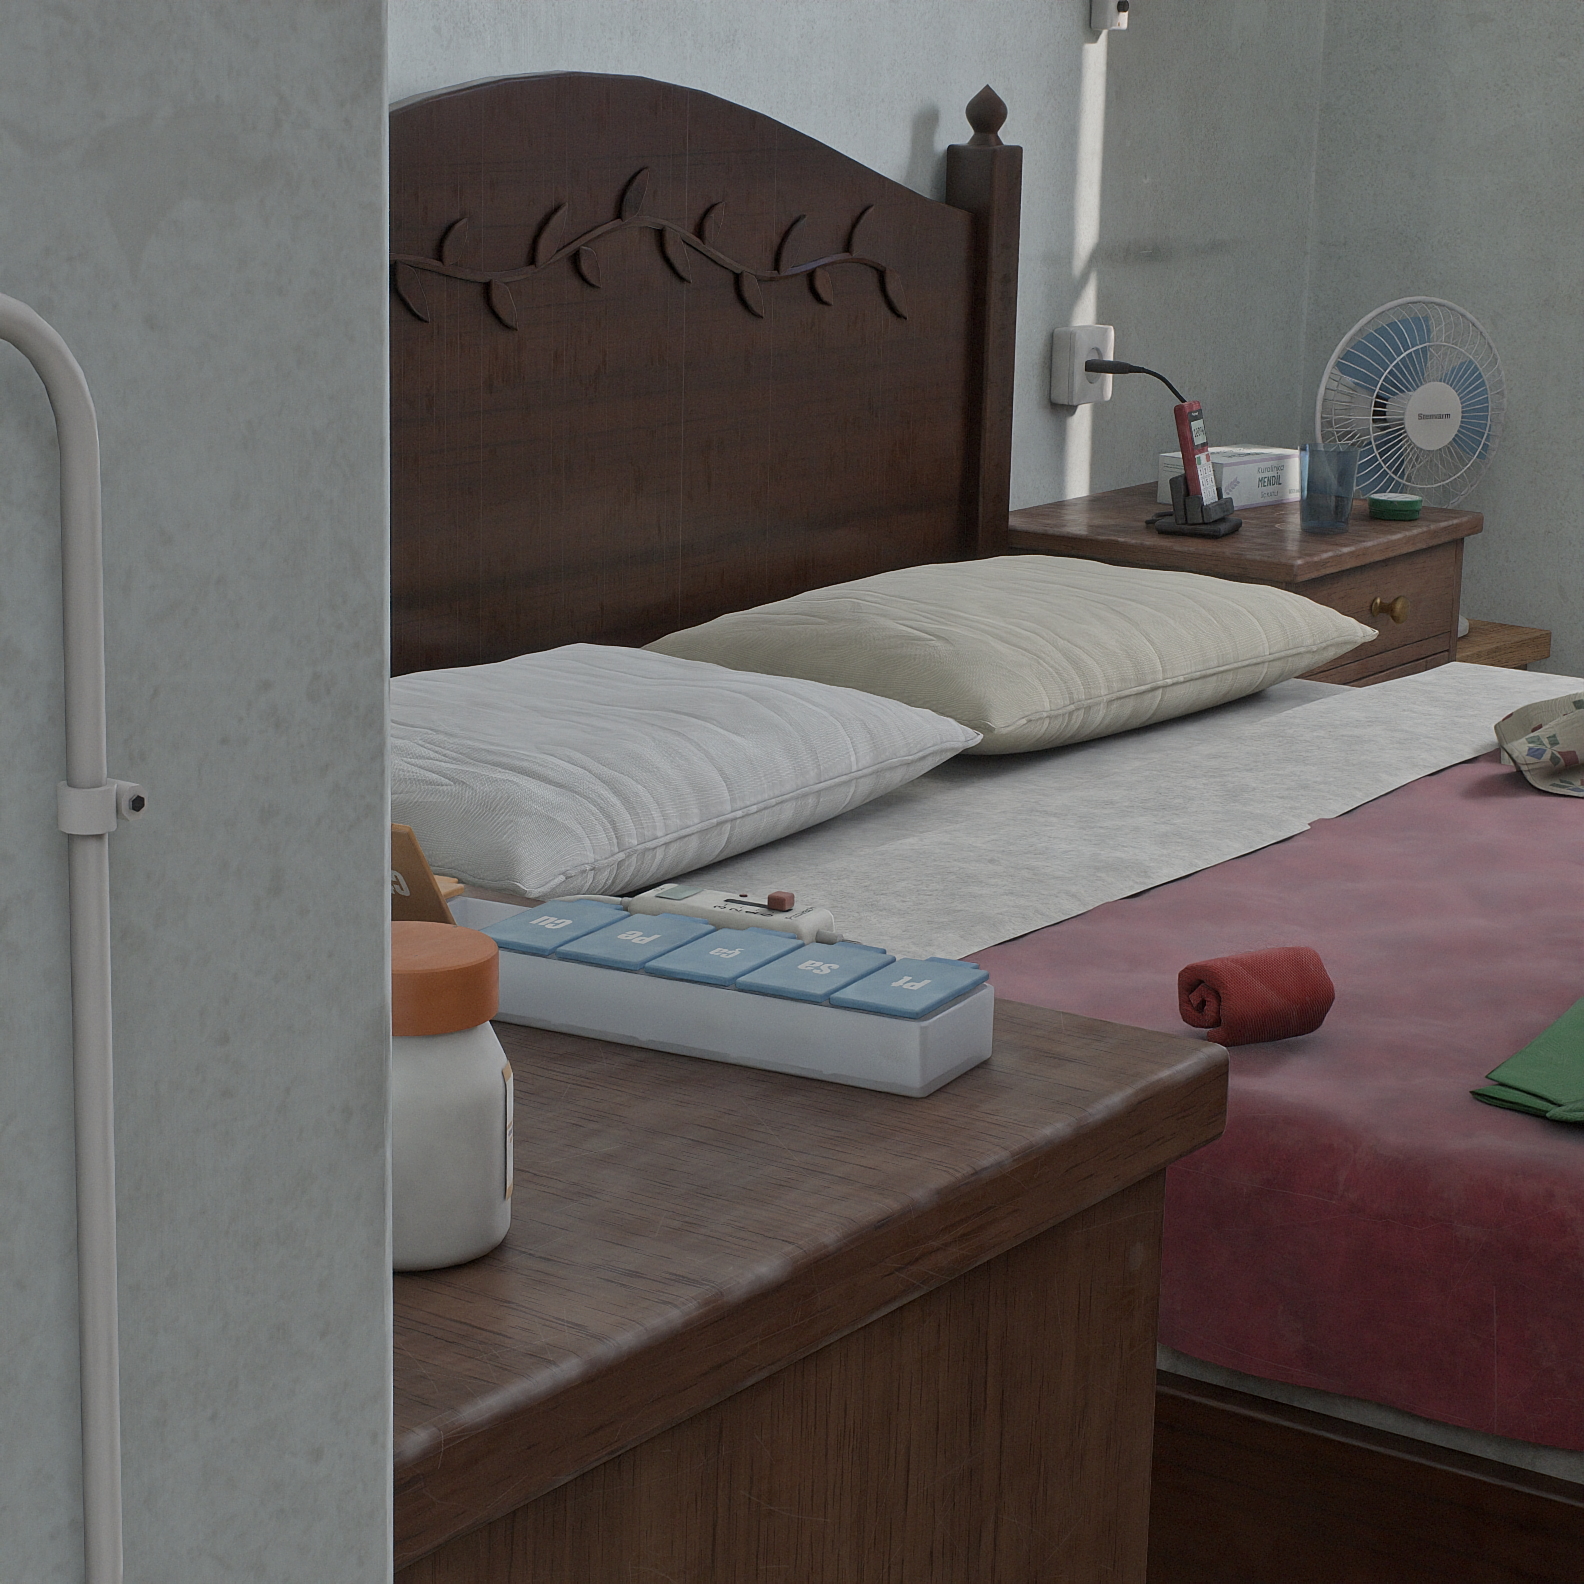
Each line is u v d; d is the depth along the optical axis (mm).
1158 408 4134
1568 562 4264
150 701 494
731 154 3265
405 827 1009
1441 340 4310
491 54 3057
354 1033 540
